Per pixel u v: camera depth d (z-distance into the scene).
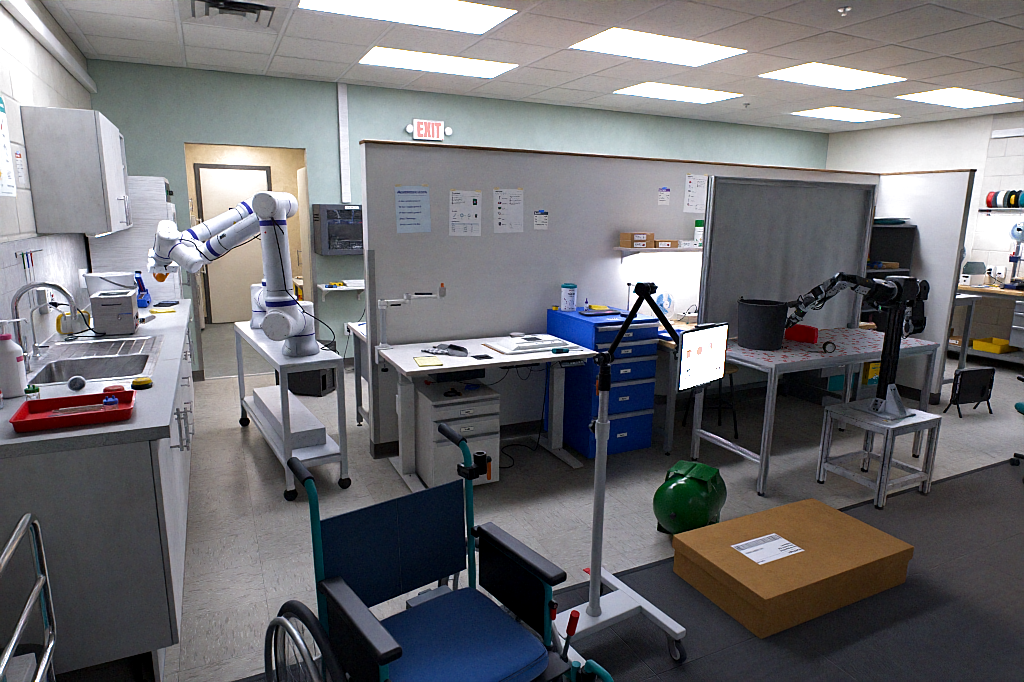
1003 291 6.194
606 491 3.539
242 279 8.539
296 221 8.713
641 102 6.454
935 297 5.190
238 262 8.476
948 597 2.585
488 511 3.281
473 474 1.736
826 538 2.708
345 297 6.099
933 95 5.846
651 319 3.955
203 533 3.010
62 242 3.551
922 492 3.537
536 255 4.180
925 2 3.329
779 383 5.406
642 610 2.296
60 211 3.086
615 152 7.127
